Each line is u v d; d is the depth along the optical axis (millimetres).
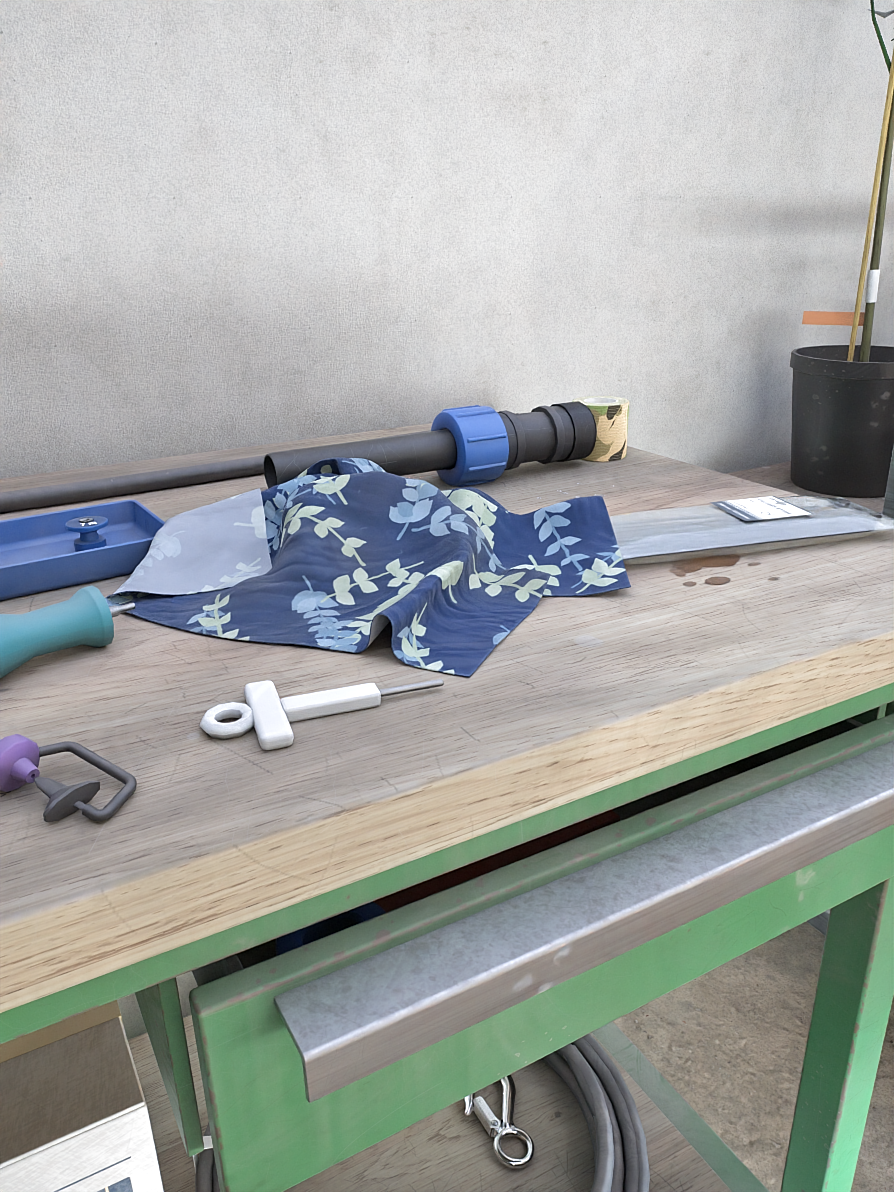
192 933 323
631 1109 882
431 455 726
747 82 1085
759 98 1101
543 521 594
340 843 343
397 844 358
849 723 581
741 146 1111
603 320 1093
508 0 912
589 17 960
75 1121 688
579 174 1014
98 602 459
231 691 426
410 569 532
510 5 915
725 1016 1290
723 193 1120
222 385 894
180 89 795
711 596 524
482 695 419
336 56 849
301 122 852
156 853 316
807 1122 749
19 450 823
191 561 563
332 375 947
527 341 1050
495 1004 384
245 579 527
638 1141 852
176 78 790
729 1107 1157
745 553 591
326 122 864
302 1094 393
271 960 377
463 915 406
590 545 570
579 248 1044
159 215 818
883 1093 1172
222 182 835
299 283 900
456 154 937
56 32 738
